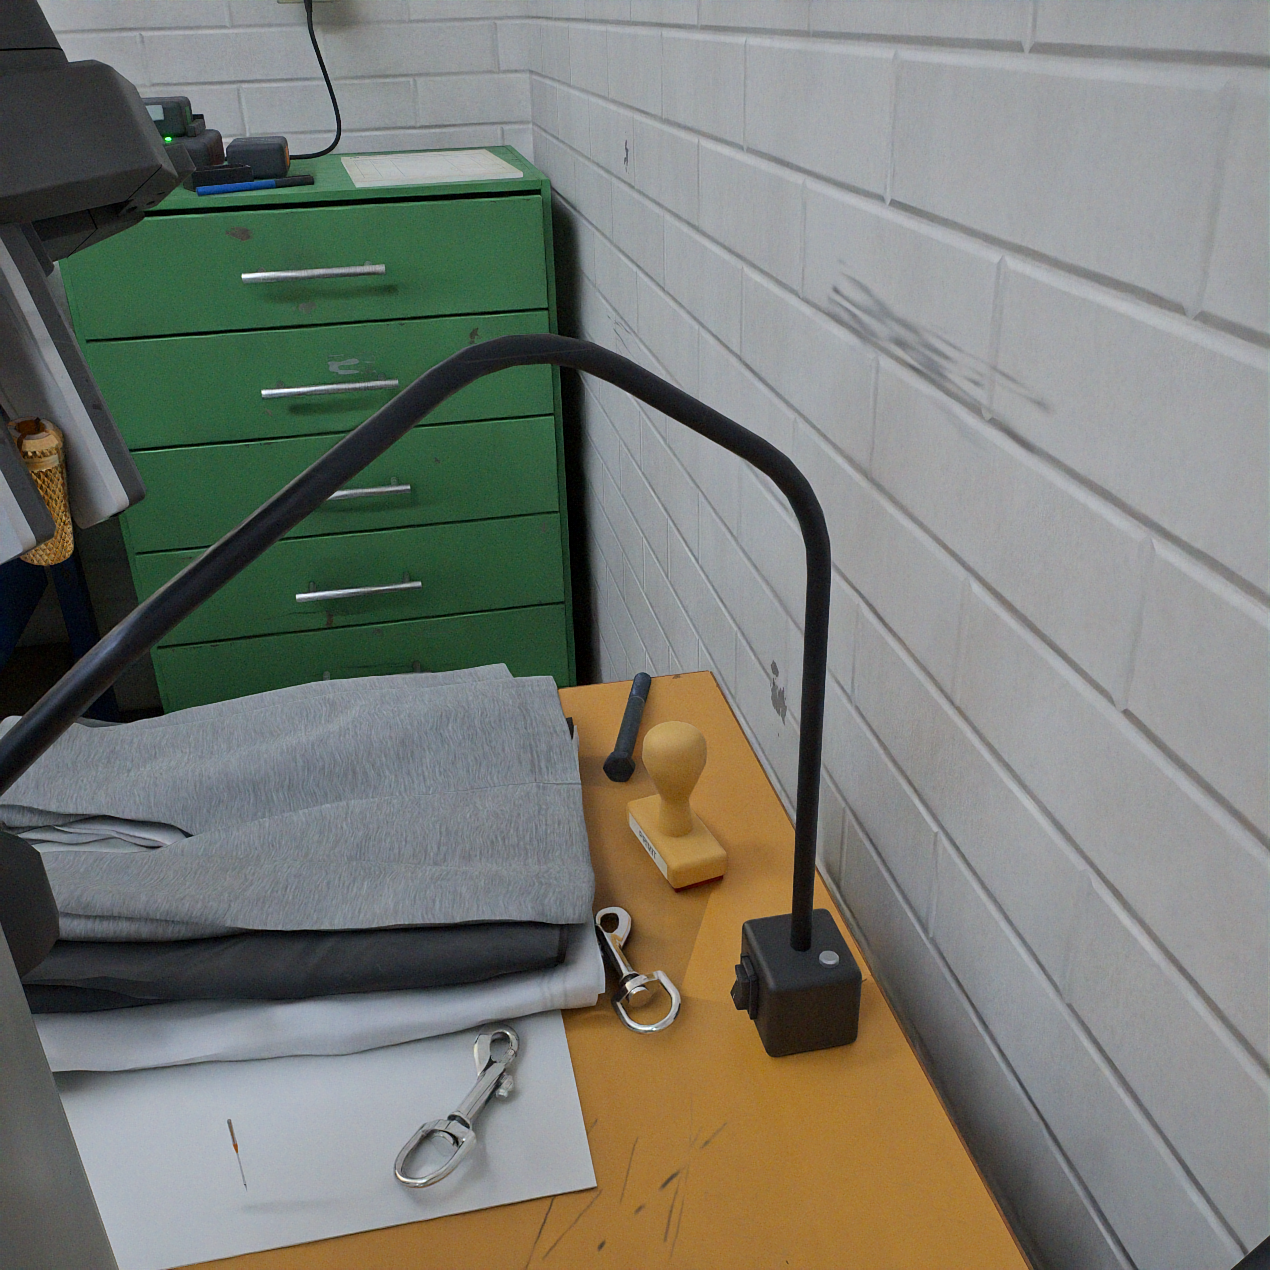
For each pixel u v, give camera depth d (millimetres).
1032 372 501
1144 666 446
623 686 774
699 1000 531
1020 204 495
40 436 249
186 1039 500
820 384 755
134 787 636
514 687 710
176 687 1713
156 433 1552
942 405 588
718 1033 513
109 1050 494
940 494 602
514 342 338
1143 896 464
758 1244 426
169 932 538
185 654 1694
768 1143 464
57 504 259
